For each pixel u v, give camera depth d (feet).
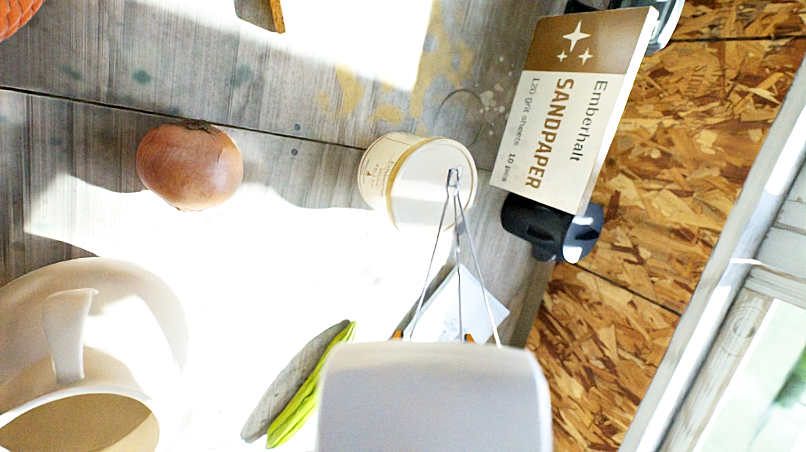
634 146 2.112
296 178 1.304
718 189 1.802
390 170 1.242
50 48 0.875
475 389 0.330
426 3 1.347
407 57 1.379
